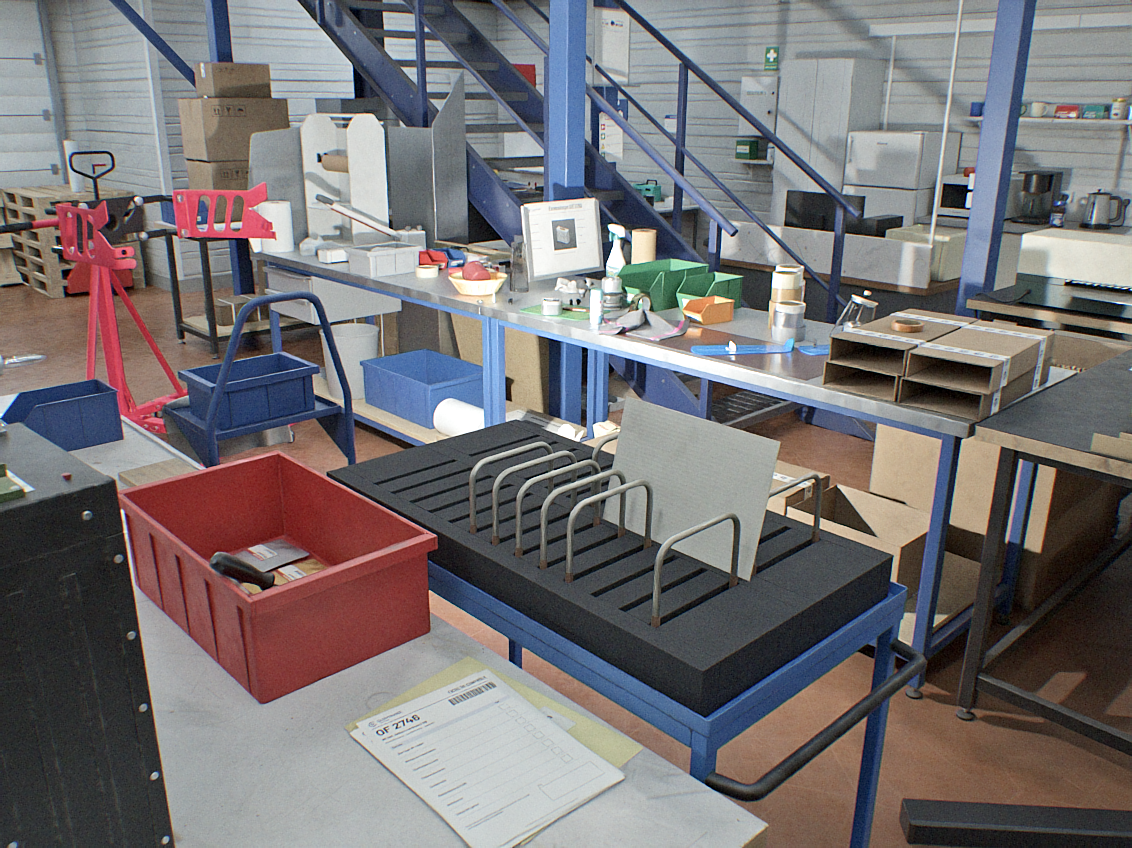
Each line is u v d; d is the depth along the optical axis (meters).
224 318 6.469
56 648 0.836
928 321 2.847
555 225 4.130
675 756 2.512
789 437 4.912
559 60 4.201
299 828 1.082
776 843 2.216
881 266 4.973
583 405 5.394
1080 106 6.195
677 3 8.332
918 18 6.837
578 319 3.514
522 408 4.792
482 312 3.765
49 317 7.510
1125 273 3.540
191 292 8.506
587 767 1.179
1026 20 4.085
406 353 4.962
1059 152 6.350
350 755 1.205
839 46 7.325
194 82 6.522
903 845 2.210
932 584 2.633
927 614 2.664
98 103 8.850
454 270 4.333
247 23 8.273
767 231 5.117
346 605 1.359
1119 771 2.457
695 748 1.189
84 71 8.958
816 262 5.250
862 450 4.734
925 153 6.473
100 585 0.853
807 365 2.926
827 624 1.373
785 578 1.397
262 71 6.361
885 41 7.052
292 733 1.246
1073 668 2.909
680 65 5.285
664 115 8.708
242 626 1.282
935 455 3.360
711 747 1.182
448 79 9.816
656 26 8.553
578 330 3.383
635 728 2.624
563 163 4.323
